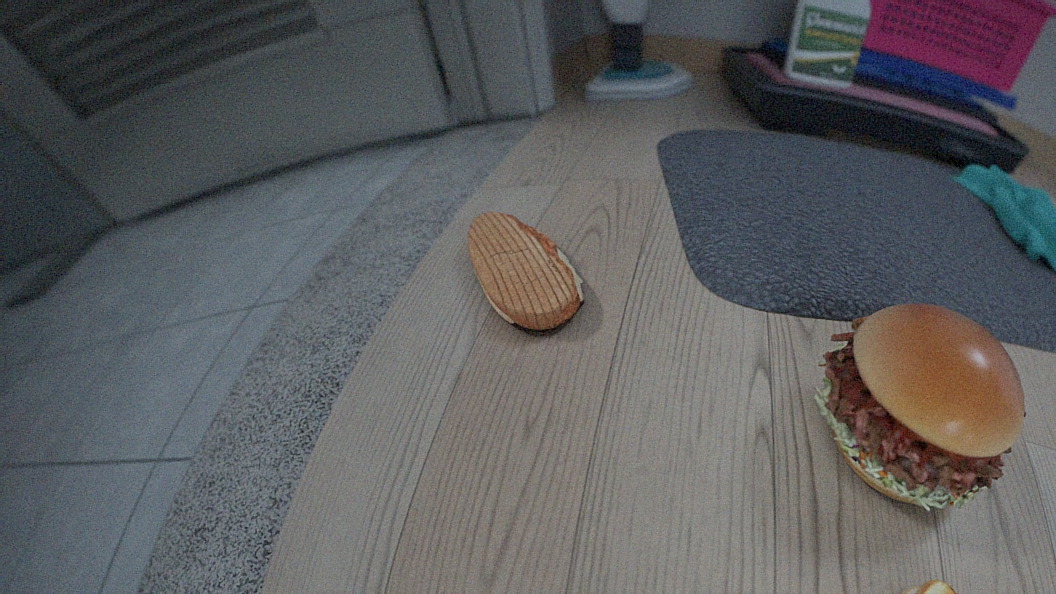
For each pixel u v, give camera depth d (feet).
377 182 1.250
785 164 1.276
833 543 0.785
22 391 0.844
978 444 0.589
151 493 0.730
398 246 1.030
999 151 1.452
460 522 0.755
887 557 0.784
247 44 0.827
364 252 1.024
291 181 1.323
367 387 0.854
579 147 1.332
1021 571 0.797
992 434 0.580
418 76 1.128
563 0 1.323
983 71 1.253
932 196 1.318
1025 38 1.065
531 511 0.769
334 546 0.722
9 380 0.866
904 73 1.349
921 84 1.403
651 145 1.354
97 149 0.904
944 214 1.258
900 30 1.177
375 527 0.741
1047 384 1.019
